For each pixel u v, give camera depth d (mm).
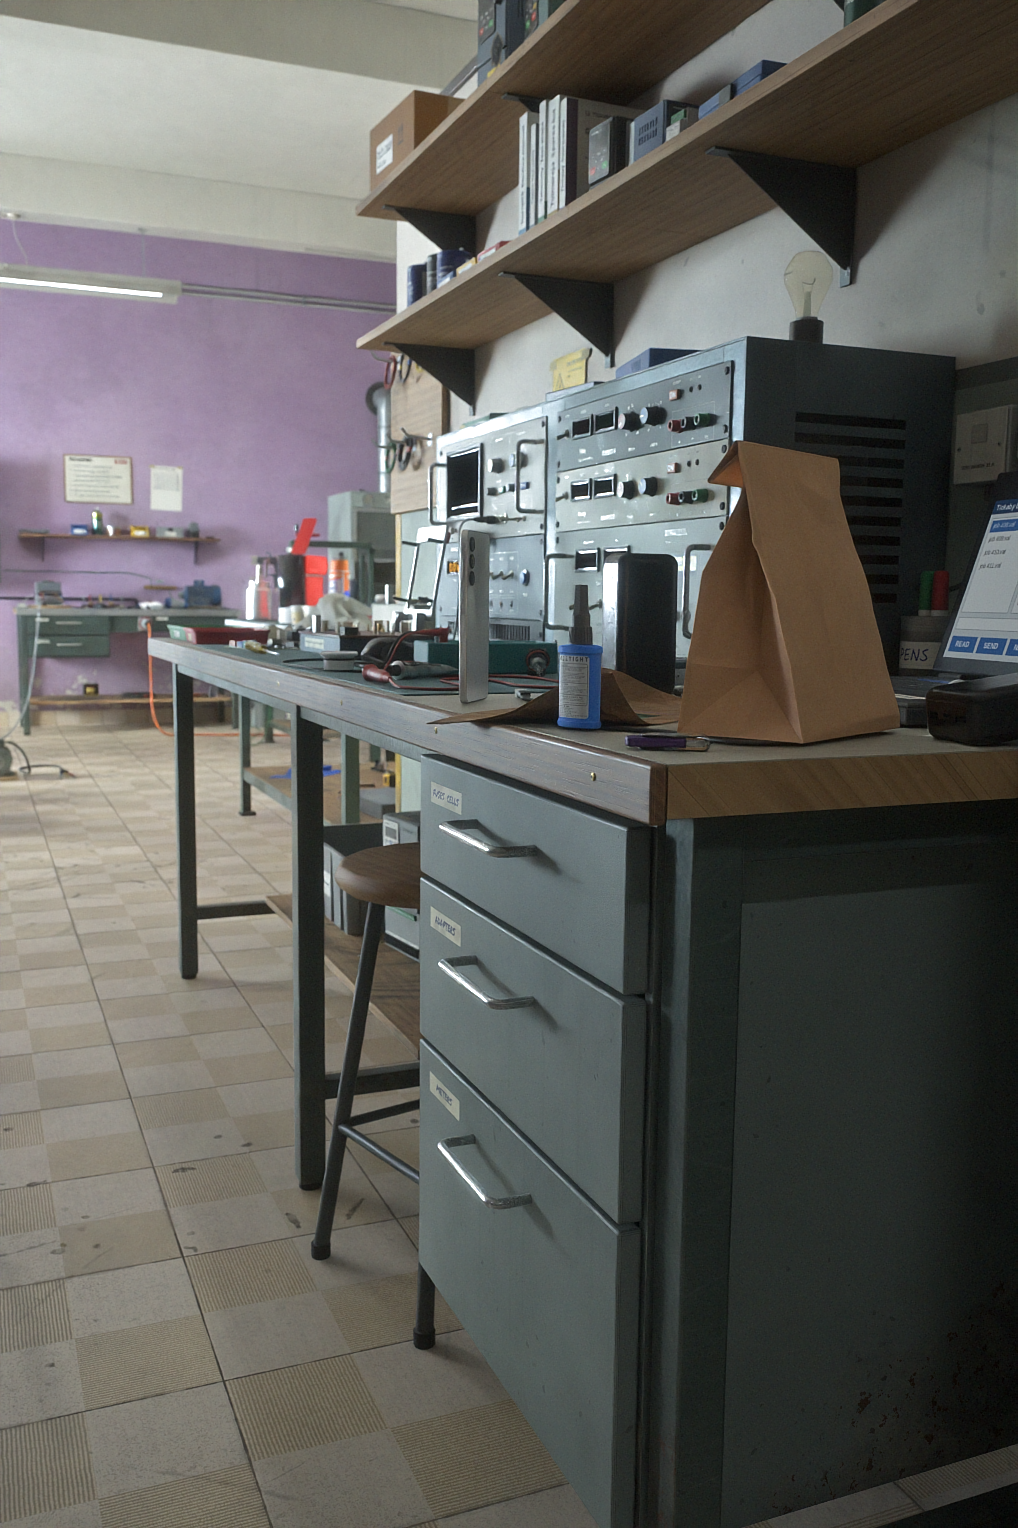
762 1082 963
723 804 826
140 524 8936
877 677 999
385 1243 1827
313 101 6514
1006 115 1510
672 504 1627
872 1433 1047
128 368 8784
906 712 1050
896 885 989
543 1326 1067
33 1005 2862
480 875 1161
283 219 7949
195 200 7742
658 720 1082
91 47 5180
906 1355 1051
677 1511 919
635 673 1272
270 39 5277
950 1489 1335
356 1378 1512
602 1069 947
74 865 4334
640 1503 967
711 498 1558
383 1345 1579
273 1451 1382
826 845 904
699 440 1578
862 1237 1018
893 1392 1050
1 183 7338
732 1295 976
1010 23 1313
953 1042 1029
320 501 9391
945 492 1614
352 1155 2113
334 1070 2490
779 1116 973
